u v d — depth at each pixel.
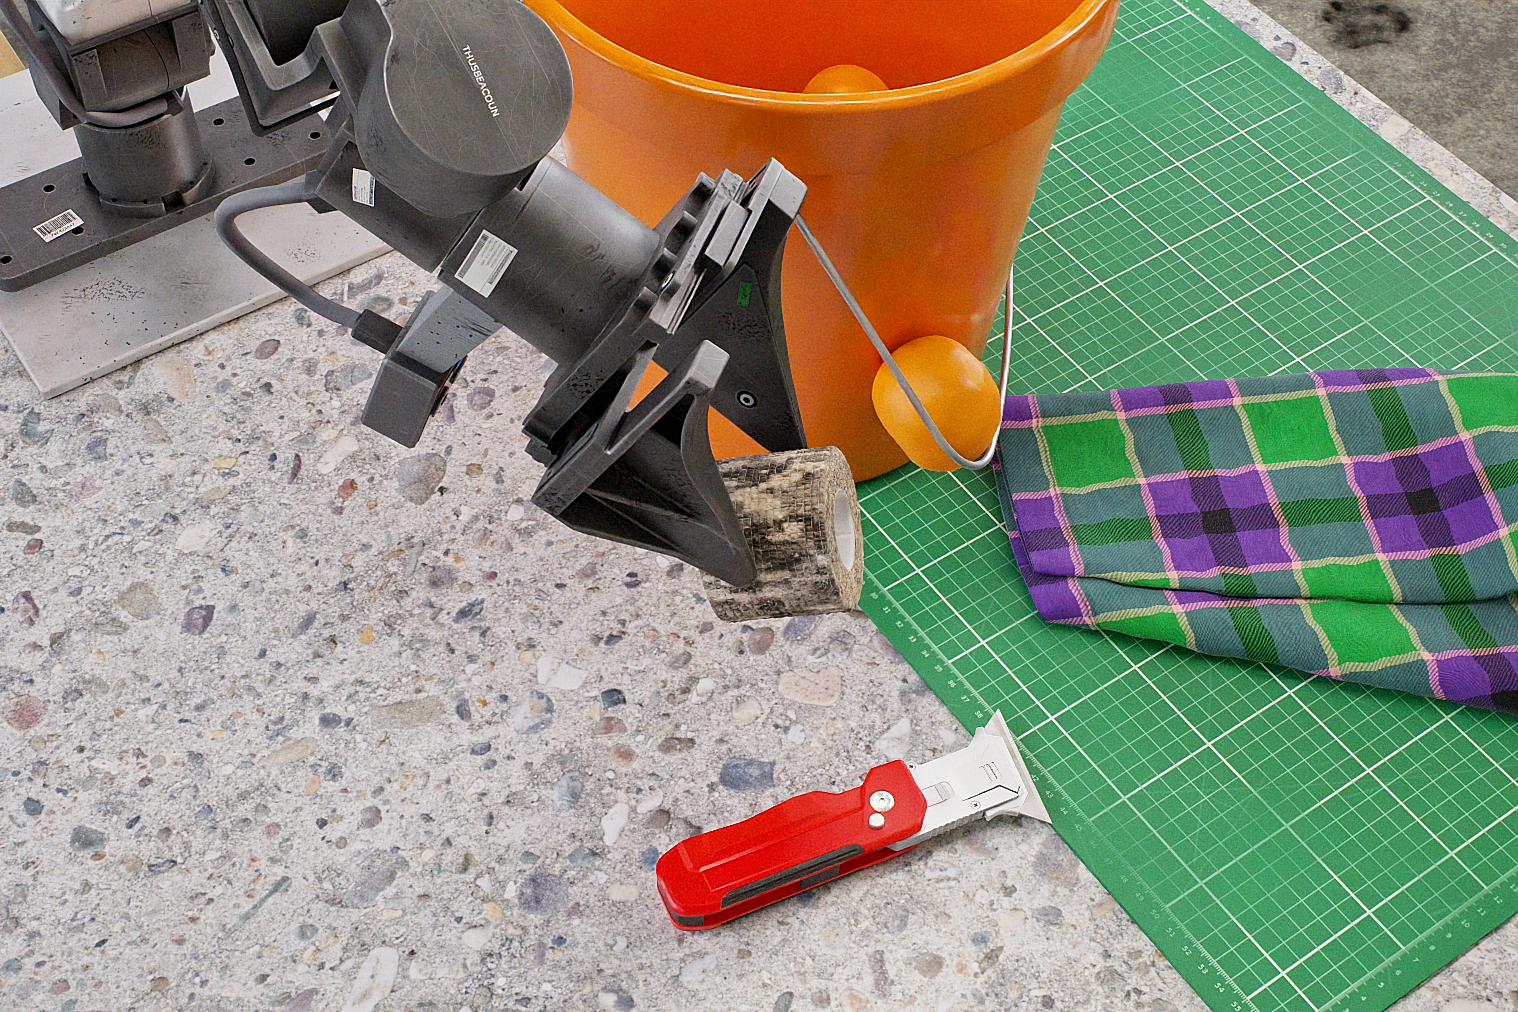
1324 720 0.899
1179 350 1.042
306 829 0.857
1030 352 1.039
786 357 0.739
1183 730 0.894
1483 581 0.931
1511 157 2.502
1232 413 0.994
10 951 0.819
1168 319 1.056
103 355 1.017
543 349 0.681
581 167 0.854
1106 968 0.823
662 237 0.678
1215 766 0.882
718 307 0.726
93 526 0.959
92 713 0.892
